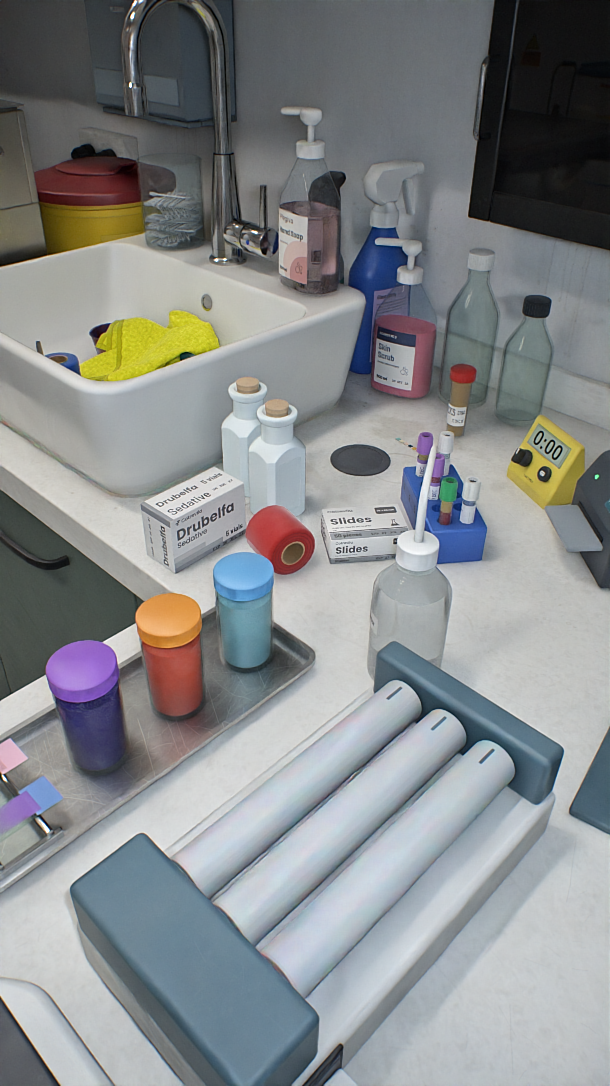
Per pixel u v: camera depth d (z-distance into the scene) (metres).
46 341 1.119
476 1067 0.430
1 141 1.029
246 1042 0.356
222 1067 0.348
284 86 1.179
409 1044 0.439
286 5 1.117
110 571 0.837
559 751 0.491
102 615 0.960
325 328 0.940
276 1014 0.365
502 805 0.507
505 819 0.499
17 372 0.865
